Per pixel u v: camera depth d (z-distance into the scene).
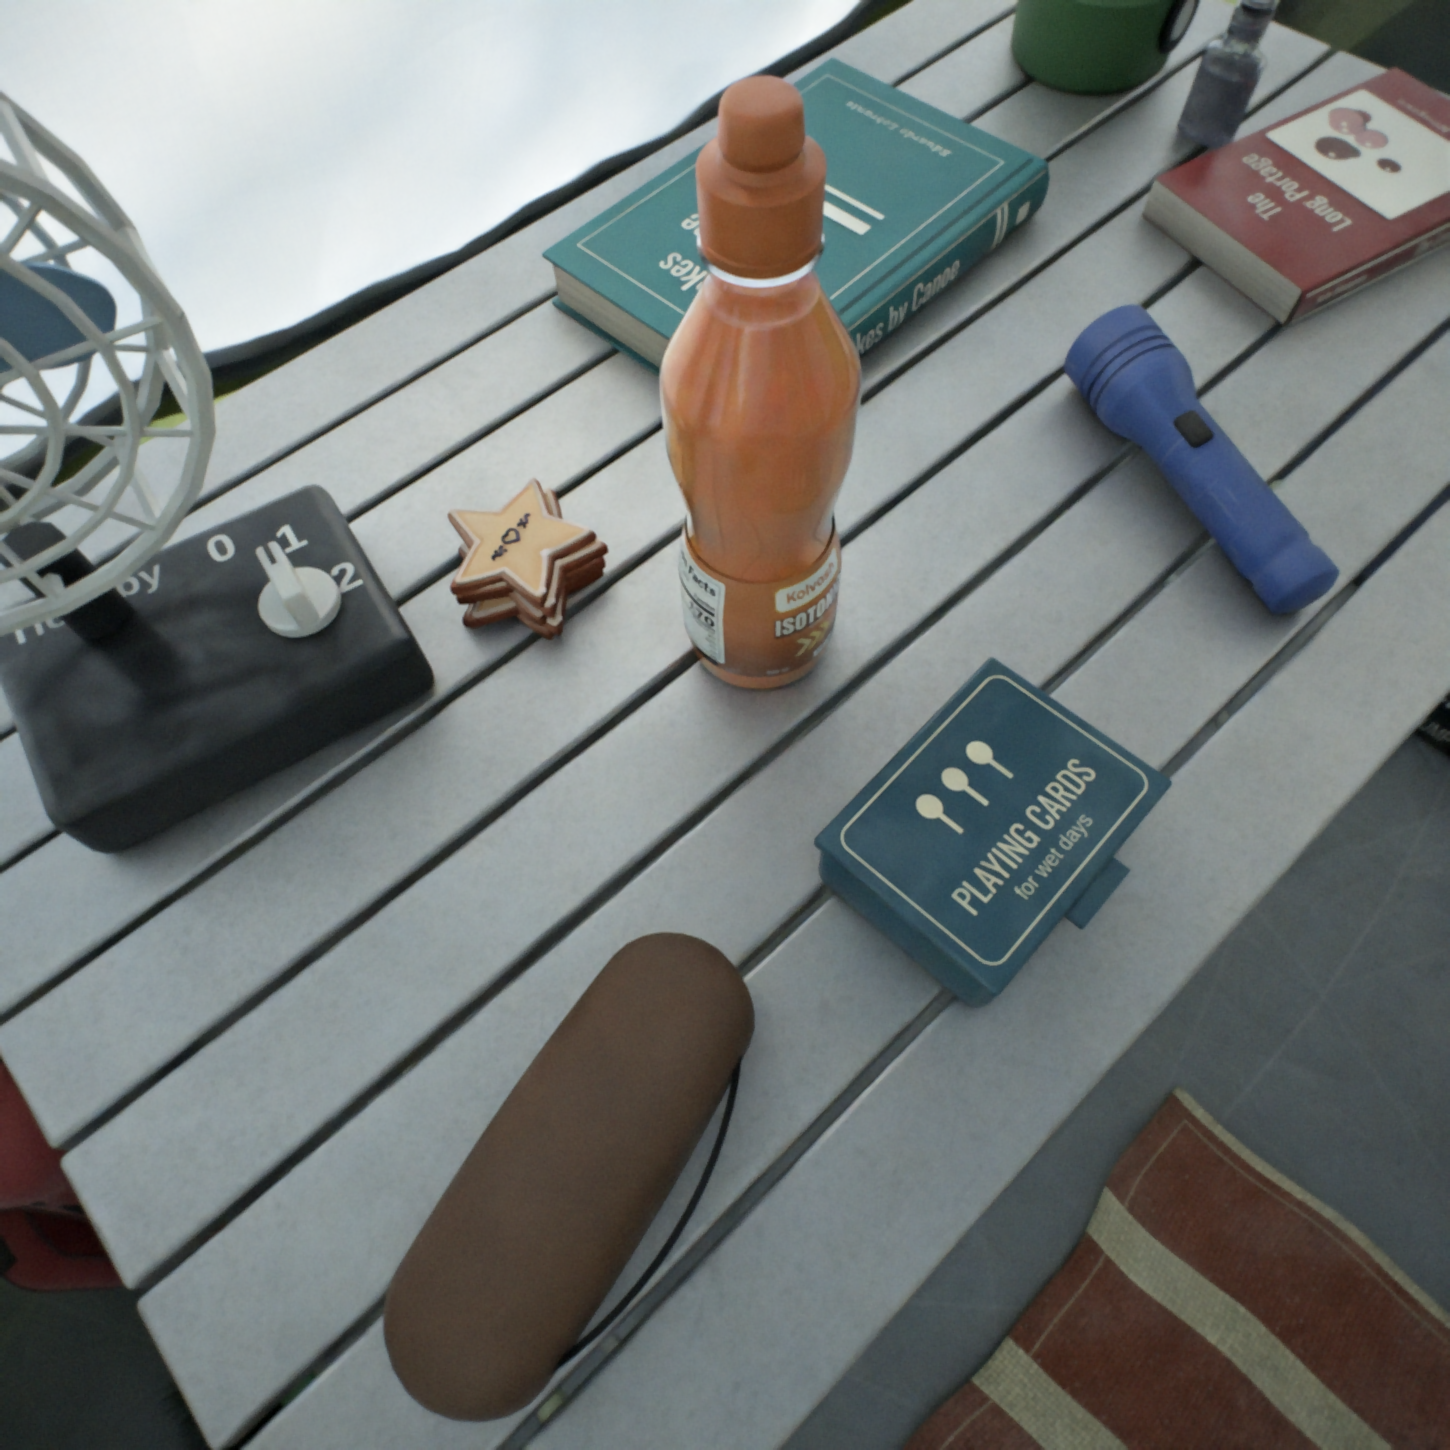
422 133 0.591
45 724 0.399
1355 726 0.426
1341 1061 1.029
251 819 0.421
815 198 0.264
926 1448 0.878
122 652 0.414
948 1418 0.887
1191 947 0.384
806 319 0.295
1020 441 0.508
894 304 0.522
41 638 0.419
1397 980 1.067
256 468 0.517
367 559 0.440
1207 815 0.409
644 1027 0.337
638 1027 0.337
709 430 0.312
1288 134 0.580
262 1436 0.320
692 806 0.418
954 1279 0.948
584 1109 0.325
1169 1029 1.049
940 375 0.531
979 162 0.563
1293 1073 1.025
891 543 0.480
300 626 0.410
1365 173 0.561
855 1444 0.891
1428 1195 0.970
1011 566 0.471
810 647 0.421
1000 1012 0.374
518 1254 0.306
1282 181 0.561
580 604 0.474
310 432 0.526
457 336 0.556
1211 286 0.556
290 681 0.405
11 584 0.483
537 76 0.605
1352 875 1.121
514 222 0.730
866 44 0.677
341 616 0.420
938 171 0.561
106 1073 0.374
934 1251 0.338
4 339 0.329
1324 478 0.490
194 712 0.400
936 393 0.525
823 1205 0.345
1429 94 0.593
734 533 0.353
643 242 0.540
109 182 0.498
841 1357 0.325
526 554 0.446
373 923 0.398
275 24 0.490
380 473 0.510
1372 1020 1.048
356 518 0.504
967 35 0.680
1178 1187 0.968
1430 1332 0.910
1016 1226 0.967
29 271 0.293
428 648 0.459
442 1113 0.363
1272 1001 1.059
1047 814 0.371
